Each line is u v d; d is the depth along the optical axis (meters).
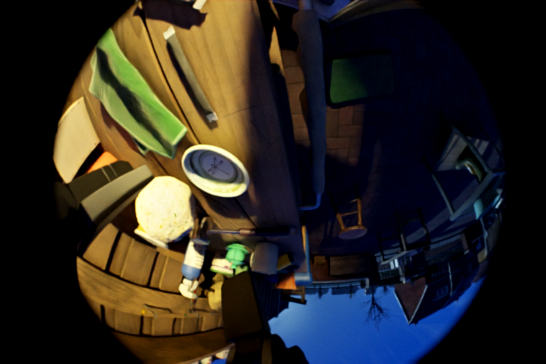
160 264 0.463
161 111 0.118
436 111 0.665
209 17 0.066
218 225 0.387
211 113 0.136
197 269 0.435
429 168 0.929
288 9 0.437
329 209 1.800
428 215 1.847
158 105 0.113
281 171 0.200
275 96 0.129
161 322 0.326
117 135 0.159
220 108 0.136
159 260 0.464
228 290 0.067
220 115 0.142
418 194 1.426
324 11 0.355
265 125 0.149
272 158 0.184
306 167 1.289
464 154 0.620
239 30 0.079
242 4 0.061
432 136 0.828
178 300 0.437
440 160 0.786
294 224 0.326
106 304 0.121
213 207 0.303
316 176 0.273
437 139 0.833
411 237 2.719
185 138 0.167
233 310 0.055
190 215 0.212
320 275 3.846
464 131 0.654
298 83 0.768
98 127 0.139
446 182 1.188
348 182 1.385
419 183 1.276
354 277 3.554
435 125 0.749
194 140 0.169
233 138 0.164
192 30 0.073
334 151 1.125
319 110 0.176
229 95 0.125
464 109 0.518
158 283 0.419
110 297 0.154
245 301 0.058
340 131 0.982
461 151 0.643
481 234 2.128
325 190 1.512
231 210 0.303
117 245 0.291
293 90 0.804
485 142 0.443
